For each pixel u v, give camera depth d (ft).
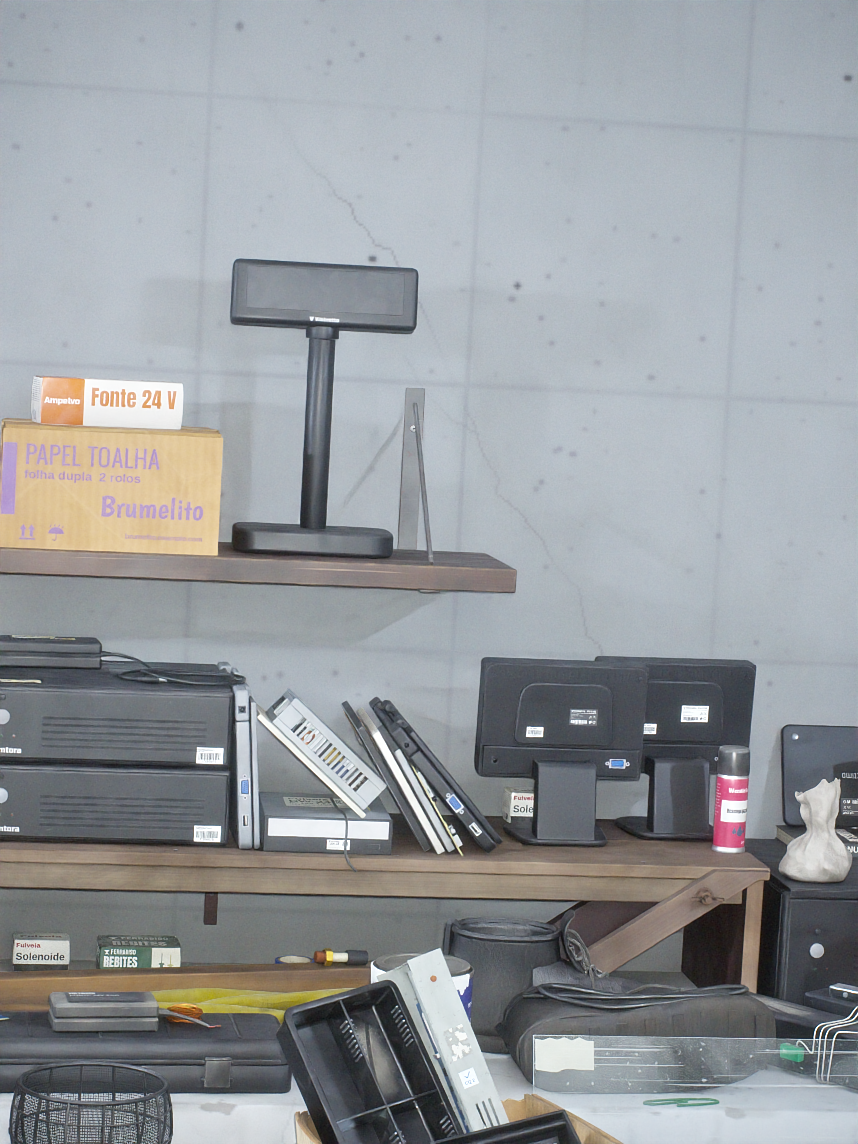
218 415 11.224
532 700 10.994
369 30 11.169
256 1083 9.529
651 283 11.430
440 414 11.354
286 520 11.303
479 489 11.406
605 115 11.338
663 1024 9.770
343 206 11.219
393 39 11.186
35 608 11.190
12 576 11.165
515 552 11.452
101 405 10.675
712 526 11.562
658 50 11.345
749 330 11.508
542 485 11.442
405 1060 9.039
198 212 11.138
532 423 11.413
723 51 11.384
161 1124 9.374
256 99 11.130
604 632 11.538
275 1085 9.542
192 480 10.588
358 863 10.477
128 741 10.395
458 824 11.298
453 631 11.445
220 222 11.154
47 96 11.011
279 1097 9.513
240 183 11.151
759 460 11.565
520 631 11.486
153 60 11.057
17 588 11.172
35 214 11.046
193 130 11.105
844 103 11.477
